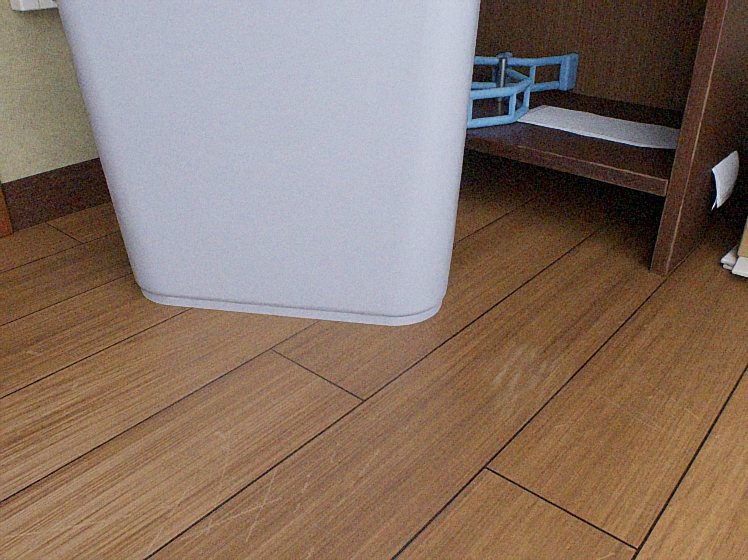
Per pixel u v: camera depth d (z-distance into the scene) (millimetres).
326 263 559
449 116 489
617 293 637
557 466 433
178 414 479
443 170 512
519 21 966
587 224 782
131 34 485
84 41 494
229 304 604
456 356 544
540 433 462
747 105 718
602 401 493
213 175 534
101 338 566
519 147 722
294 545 378
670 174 642
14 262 693
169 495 410
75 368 527
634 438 457
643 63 873
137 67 497
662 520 393
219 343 560
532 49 969
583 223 785
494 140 740
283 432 463
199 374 522
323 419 475
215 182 537
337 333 574
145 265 594
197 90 499
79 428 464
